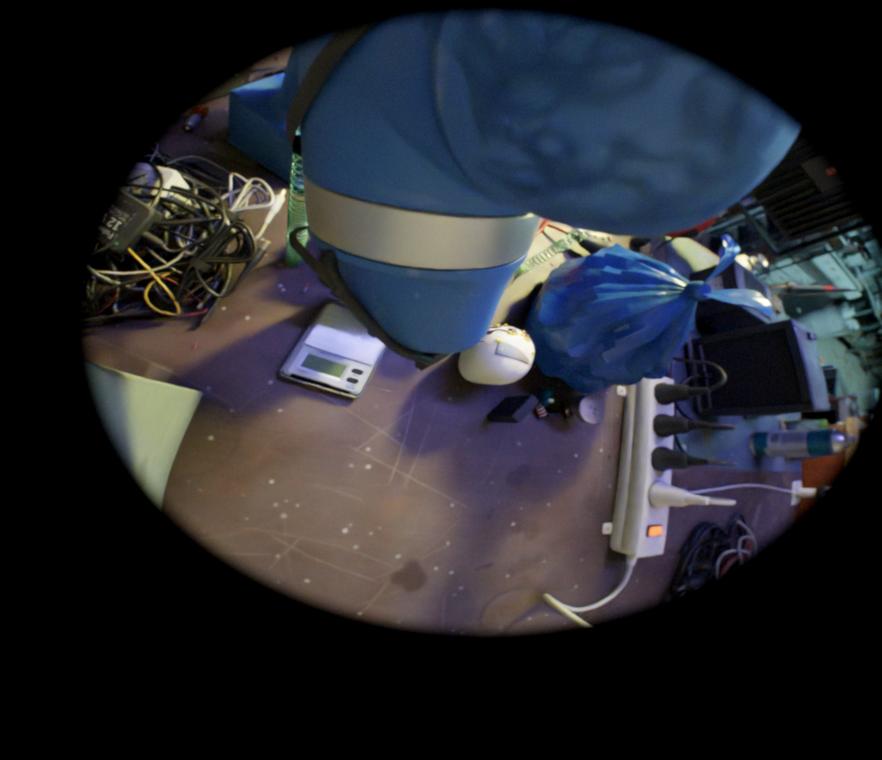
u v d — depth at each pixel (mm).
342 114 67
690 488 482
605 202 53
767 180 544
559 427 409
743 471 564
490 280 108
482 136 50
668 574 409
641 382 463
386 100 59
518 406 339
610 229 62
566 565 348
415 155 70
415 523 297
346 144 72
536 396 409
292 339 306
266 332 297
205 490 232
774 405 441
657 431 421
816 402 405
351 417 306
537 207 63
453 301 113
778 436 562
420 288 109
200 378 260
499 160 53
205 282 267
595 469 412
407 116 59
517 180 56
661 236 691
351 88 61
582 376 382
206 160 298
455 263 95
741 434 592
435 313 117
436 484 320
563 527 364
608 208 54
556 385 428
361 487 289
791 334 443
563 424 413
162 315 253
